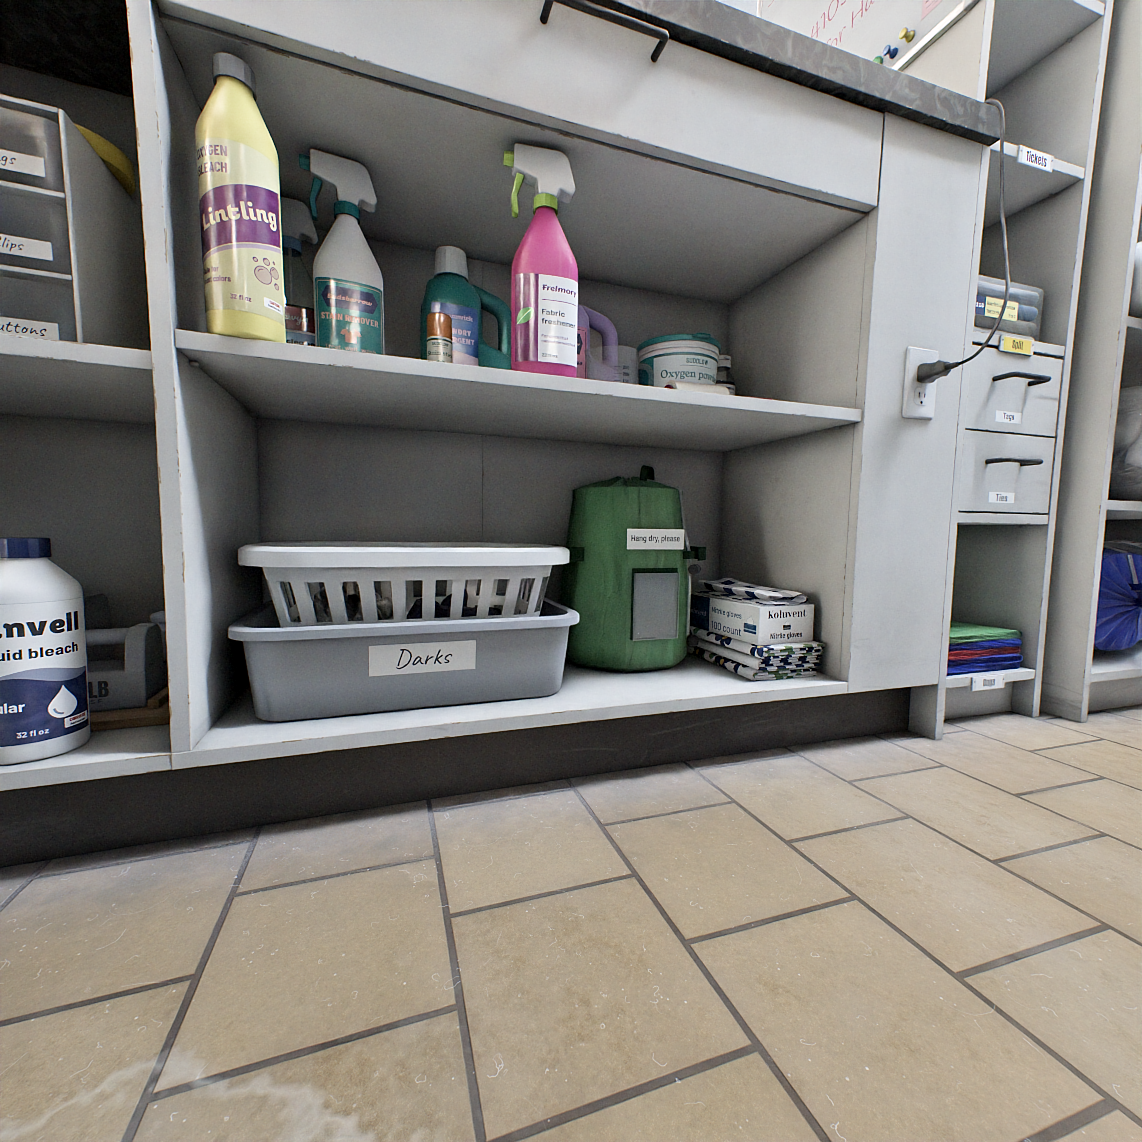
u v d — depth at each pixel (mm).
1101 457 1073
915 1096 370
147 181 550
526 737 786
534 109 668
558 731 802
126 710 696
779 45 754
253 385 716
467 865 603
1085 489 1096
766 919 528
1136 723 1113
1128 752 963
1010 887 587
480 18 640
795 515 1026
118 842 631
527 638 776
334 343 741
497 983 450
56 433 844
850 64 795
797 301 1017
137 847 634
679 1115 353
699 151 746
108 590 881
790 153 793
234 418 792
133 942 493
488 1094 364
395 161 760
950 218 903
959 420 949
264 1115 352
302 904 540
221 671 711
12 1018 421
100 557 874
